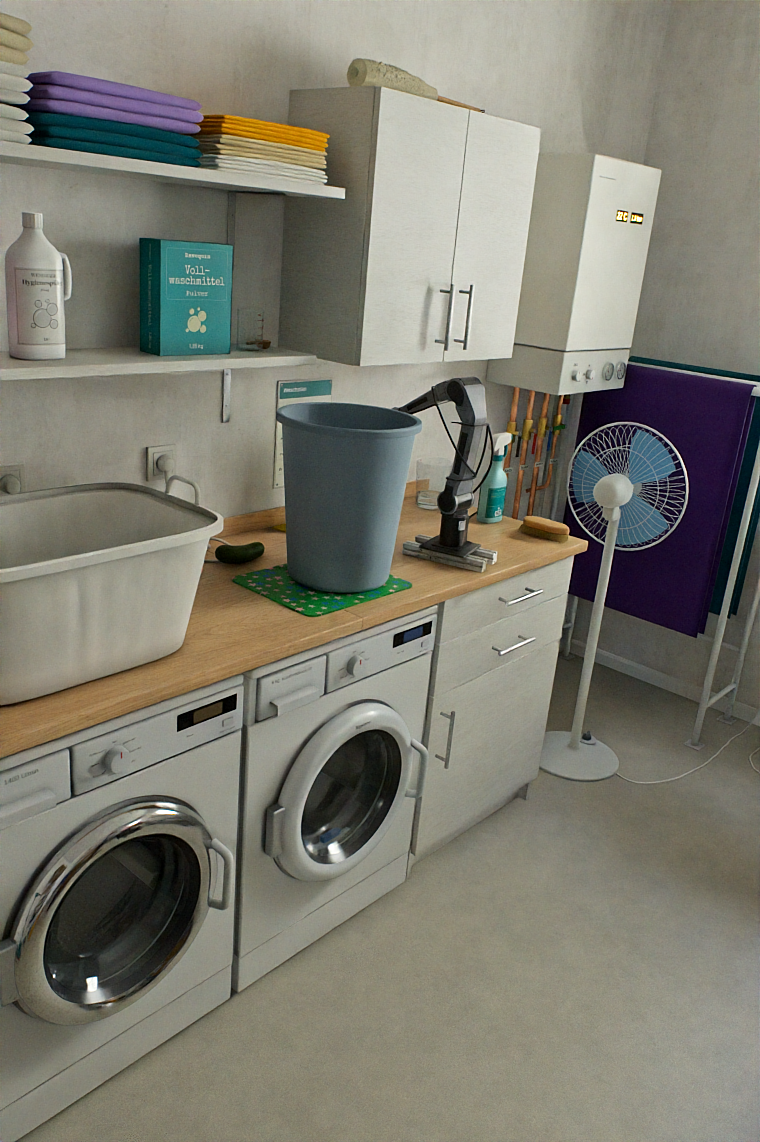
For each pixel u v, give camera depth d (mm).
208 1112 1875
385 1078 1985
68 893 1628
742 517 3172
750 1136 1925
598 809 3019
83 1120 1836
